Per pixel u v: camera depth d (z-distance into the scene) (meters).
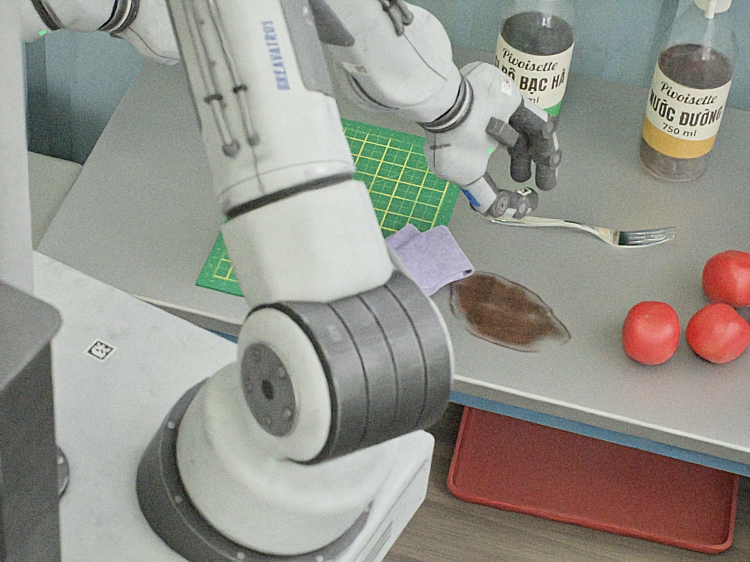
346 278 1.310
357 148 2.132
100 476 1.488
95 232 2.009
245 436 1.364
